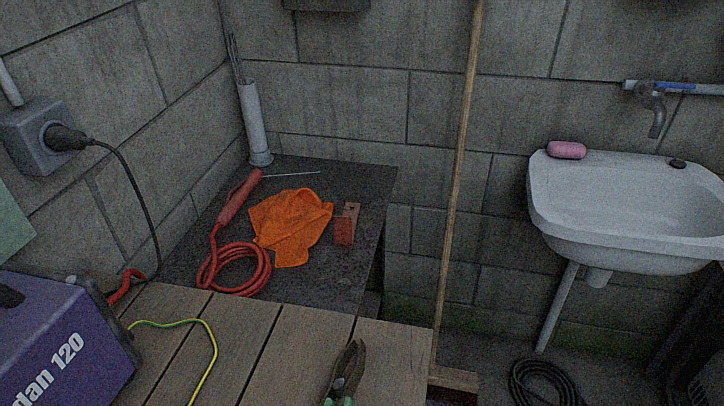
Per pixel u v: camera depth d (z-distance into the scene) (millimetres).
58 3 666
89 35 727
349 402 542
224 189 1173
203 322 674
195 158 1069
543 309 1497
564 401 1427
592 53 970
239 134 1274
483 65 1040
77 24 703
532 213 948
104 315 532
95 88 752
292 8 976
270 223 1008
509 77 1045
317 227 1021
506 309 1537
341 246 991
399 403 575
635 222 1063
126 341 573
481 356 1572
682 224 1021
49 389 474
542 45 983
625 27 926
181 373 615
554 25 953
